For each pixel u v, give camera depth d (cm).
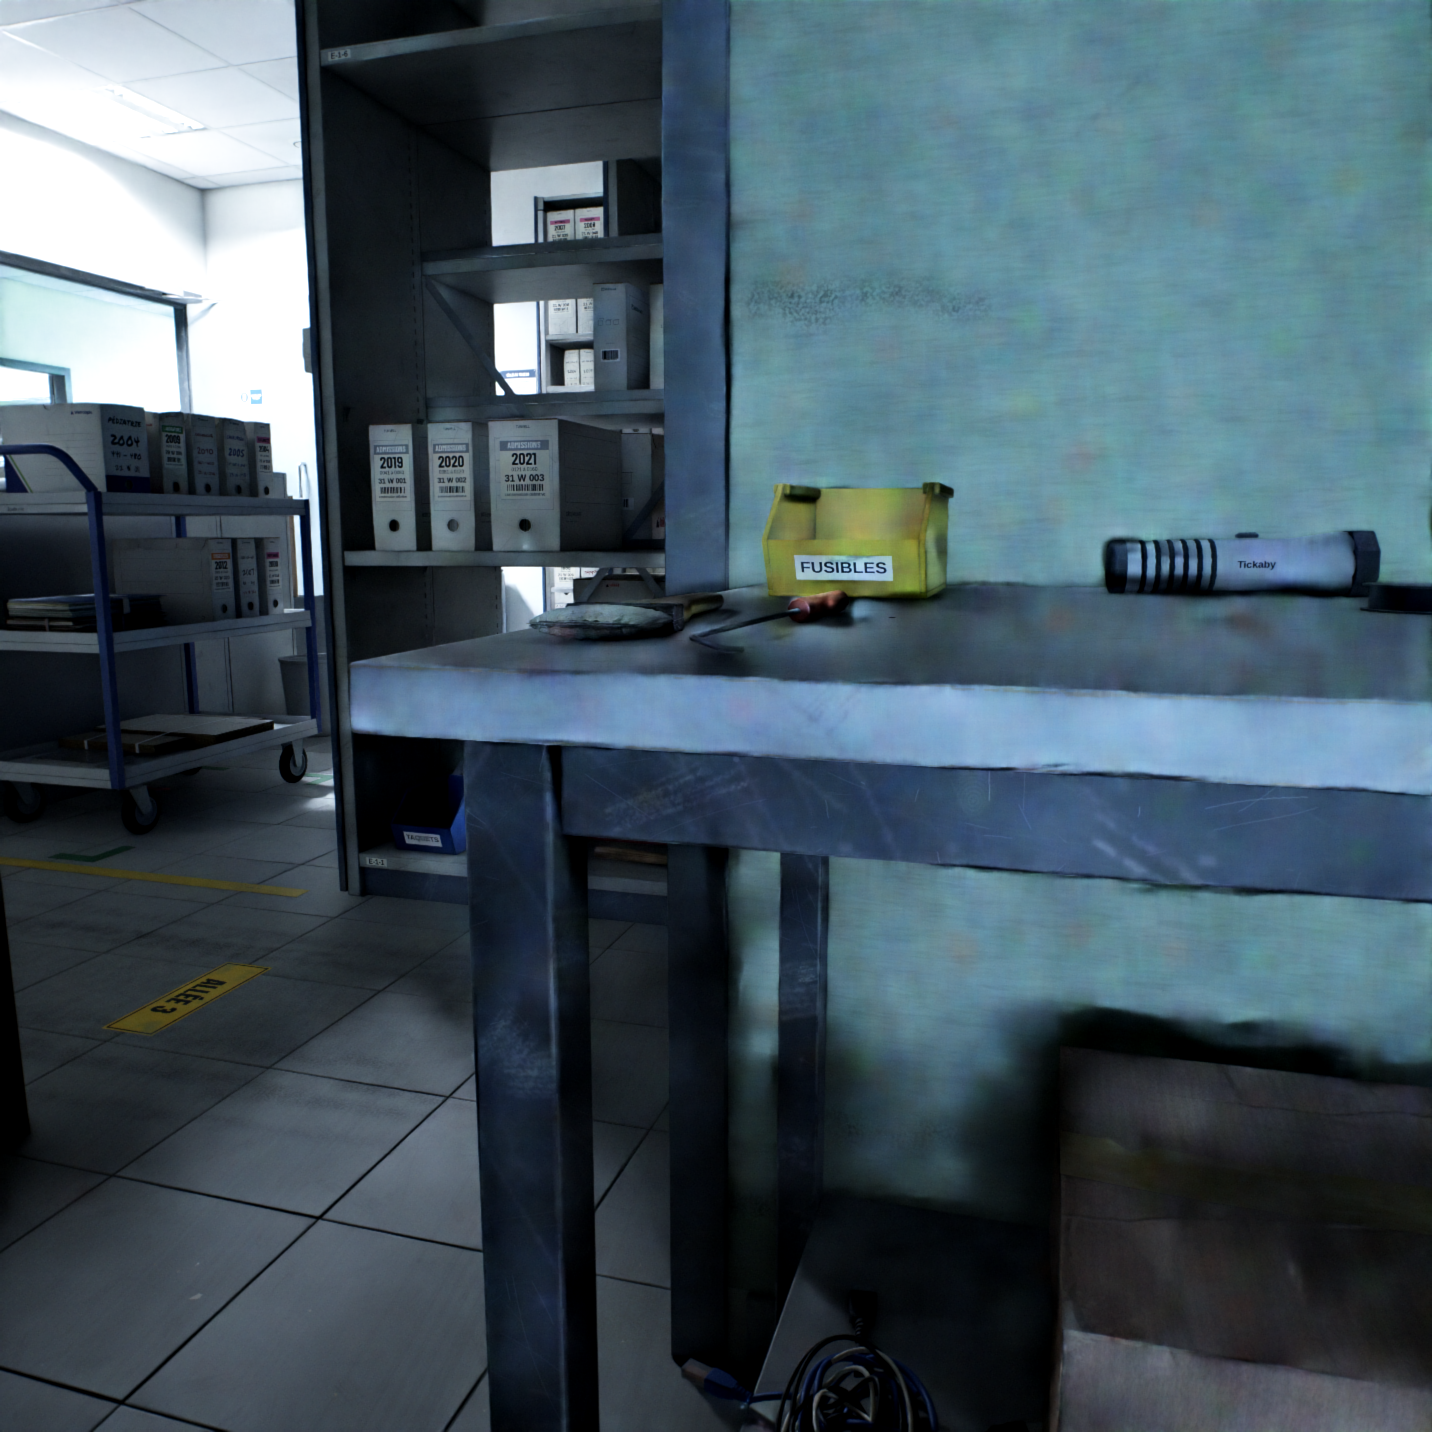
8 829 303.0
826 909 94.1
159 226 606.6
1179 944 91.1
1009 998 95.7
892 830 37.4
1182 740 31.1
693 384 94.0
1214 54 80.6
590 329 546.3
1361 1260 55.6
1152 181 83.1
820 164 89.5
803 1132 95.2
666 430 95.3
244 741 328.9
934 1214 95.9
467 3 265.8
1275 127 80.3
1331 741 30.1
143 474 297.3
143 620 308.8
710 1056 103.3
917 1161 100.4
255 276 634.5
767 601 70.1
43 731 328.2
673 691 35.1
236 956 213.1
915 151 87.4
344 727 241.6
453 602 280.5
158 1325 113.5
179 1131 150.7
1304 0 78.5
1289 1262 55.5
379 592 249.2
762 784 38.5
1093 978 93.5
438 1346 111.0
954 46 85.4
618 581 258.8
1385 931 86.5
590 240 246.5
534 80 228.2
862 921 98.4
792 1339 81.0
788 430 93.6
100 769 284.9
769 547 73.5
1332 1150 65.5
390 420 250.1
